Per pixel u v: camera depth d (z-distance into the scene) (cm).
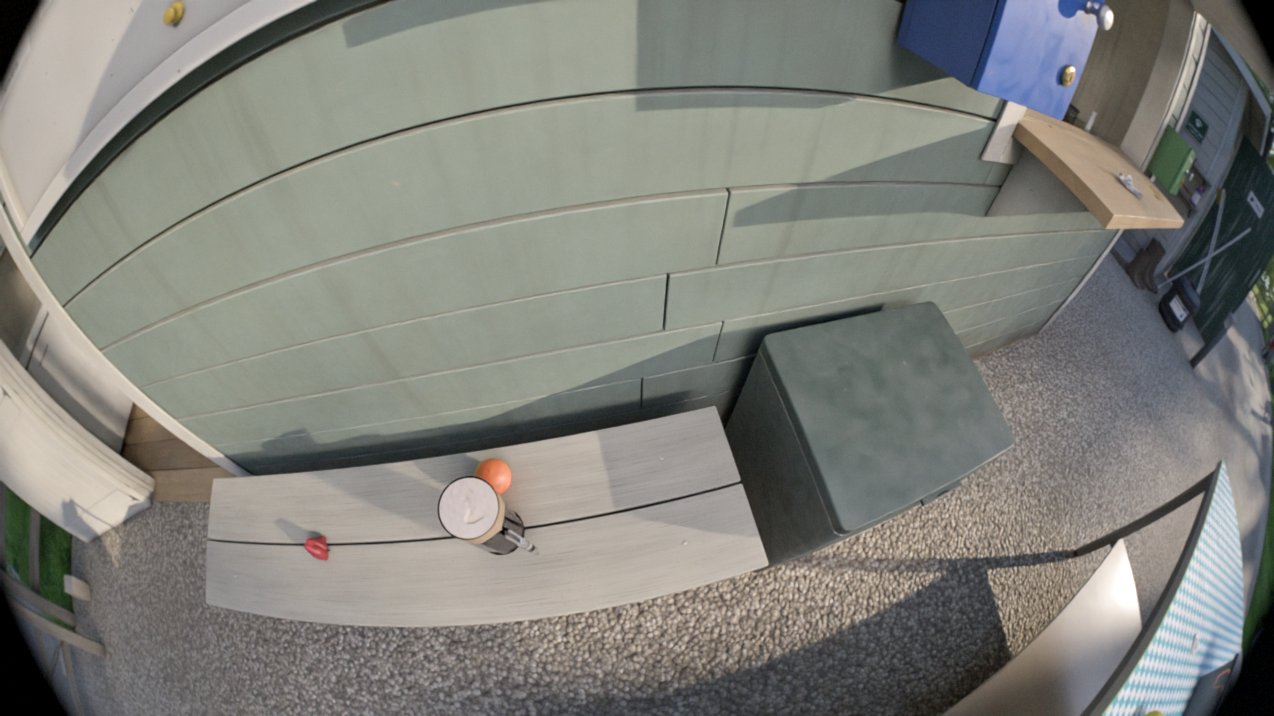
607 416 94.2
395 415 74.7
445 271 51.2
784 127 45.5
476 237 48.5
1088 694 38.7
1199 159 94.0
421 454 90.2
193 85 20.6
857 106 44.2
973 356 137.3
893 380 67.8
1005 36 22.9
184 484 94.9
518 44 32.1
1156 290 172.1
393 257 47.0
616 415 94.5
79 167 13.2
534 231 50.1
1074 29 20.4
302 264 43.2
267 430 68.5
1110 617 51.5
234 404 59.3
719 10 33.0
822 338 73.0
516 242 50.7
